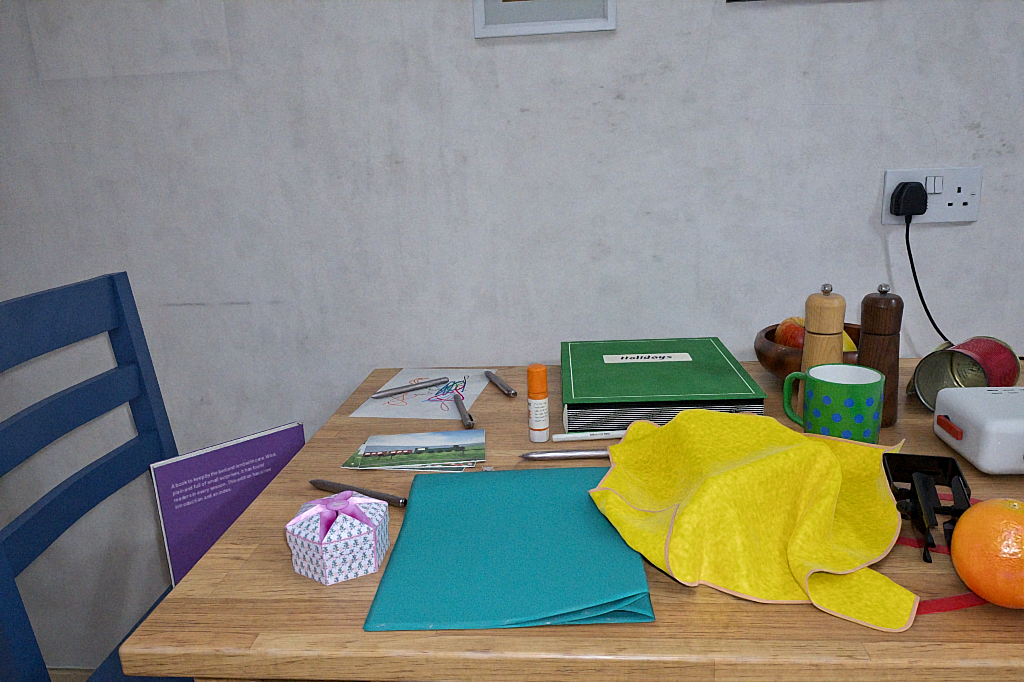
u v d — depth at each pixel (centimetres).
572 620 58.2
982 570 55.4
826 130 115.4
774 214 119.3
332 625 59.0
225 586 65.2
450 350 129.8
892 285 120.7
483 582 63.5
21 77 123.8
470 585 63.3
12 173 128.2
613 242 122.6
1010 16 109.3
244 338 132.5
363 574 65.8
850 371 85.7
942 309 121.0
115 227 129.2
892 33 111.2
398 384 119.7
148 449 112.1
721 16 112.5
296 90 120.6
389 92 119.5
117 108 123.8
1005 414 78.2
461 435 96.1
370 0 116.1
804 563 61.5
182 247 129.1
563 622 58.0
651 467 83.5
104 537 145.8
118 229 129.2
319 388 133.8
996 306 120.2
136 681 95.8
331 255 127.2
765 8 111.7
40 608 151.5
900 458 75.6
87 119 124.7
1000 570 54.4
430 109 119.6
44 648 154.0
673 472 79.9
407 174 122.6
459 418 103.2
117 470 105.5
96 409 103.1
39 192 128.7
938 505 64.0
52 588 149.9
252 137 123.2
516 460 88.5
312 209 125.4
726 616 57.9
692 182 119.1
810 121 115.3
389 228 125.2
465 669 55.3
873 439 81.0
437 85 118.6
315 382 133.5
